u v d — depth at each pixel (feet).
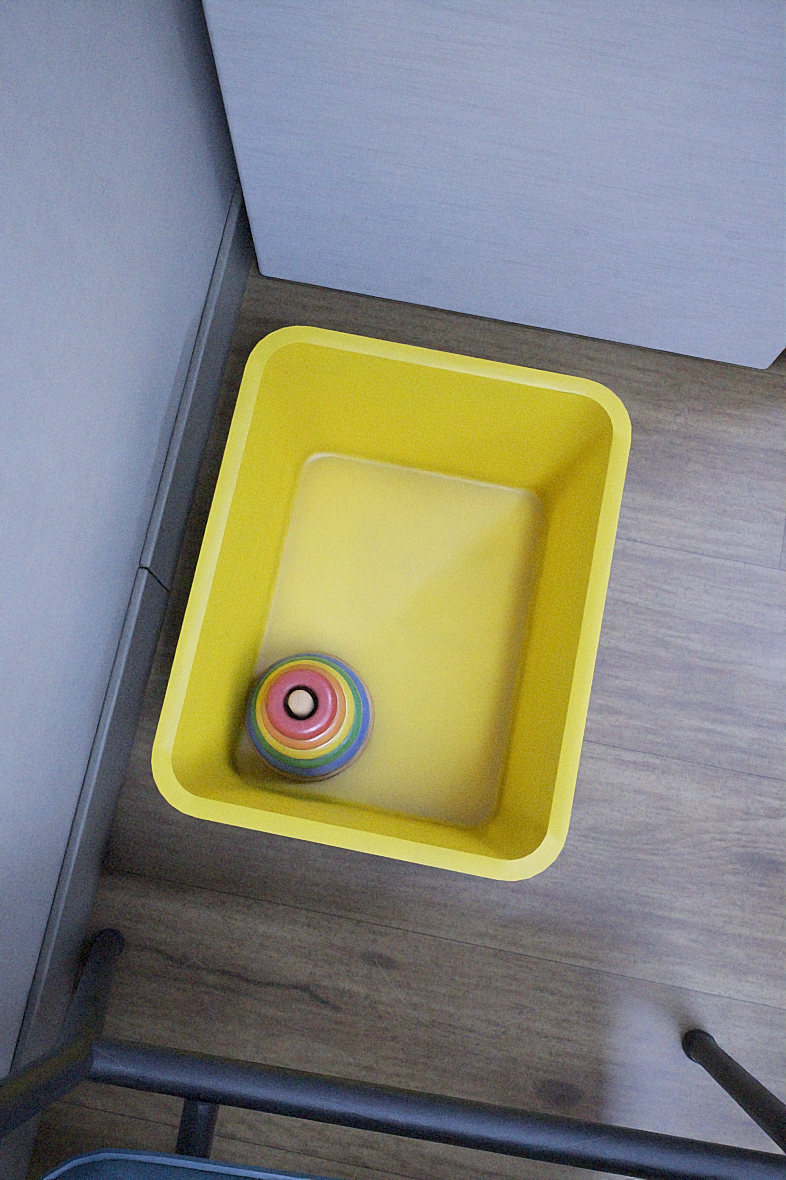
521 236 2.847
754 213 2.551
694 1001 3.043
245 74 2.428
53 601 2.336
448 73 2.291
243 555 2.865
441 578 3.280
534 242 2.863
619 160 2.460
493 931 3.078
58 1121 2.968
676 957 3.067
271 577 3.249
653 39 2.082
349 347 2.740
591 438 2.851
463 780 3.156
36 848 2.559
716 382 3.427
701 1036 2.953
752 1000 3.044
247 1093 1.780
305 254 3.172
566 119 2.359
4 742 2.209
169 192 2.584
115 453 2.566
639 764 3.178
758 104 2.197
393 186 2.741
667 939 3.077
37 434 2.060
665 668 3.237
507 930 3.079
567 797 2.512
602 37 2.104
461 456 3.213
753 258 2.733
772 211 2.530
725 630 3.262
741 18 1.989
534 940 3.074
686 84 2.182
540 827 2.567
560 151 2.471
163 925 3.076
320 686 2.811
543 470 3.185
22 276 1.853
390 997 3.040
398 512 3.322
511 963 3.061
